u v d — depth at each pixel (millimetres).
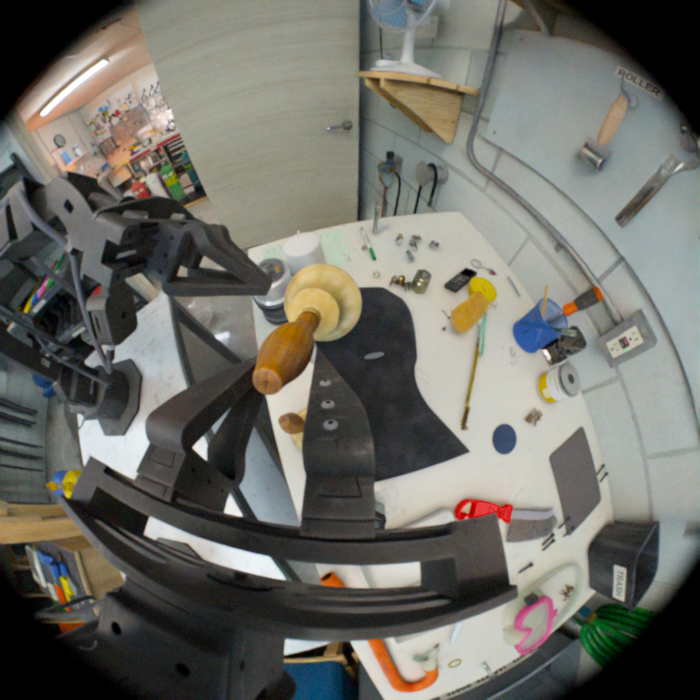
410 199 879
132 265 93
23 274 566
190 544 273
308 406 72
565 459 304
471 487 312
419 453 337
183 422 59
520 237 442
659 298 139
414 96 347
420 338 429
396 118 660
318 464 54
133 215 102
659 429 150
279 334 101
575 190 233
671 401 128
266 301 379
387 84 314
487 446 339
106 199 87
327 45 425
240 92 566
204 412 69
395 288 480
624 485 212
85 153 1369
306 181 1141
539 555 230
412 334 426
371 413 367
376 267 506
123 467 324
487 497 301
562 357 356
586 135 143
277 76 538
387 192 1051
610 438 276
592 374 330
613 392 274
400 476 329
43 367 183
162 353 440
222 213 1197
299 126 814
